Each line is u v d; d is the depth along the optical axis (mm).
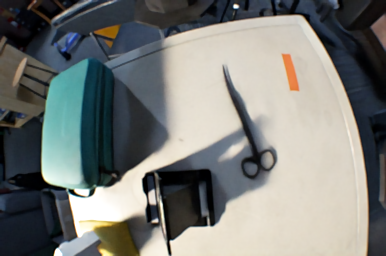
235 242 157
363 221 109
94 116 183
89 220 205
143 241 182
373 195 536
